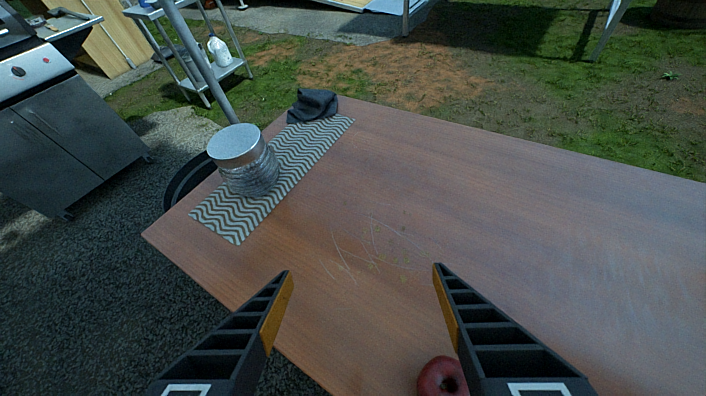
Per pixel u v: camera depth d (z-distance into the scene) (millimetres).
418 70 2461
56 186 1624
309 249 449
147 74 3205
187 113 2510
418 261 412
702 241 377
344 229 465
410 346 343
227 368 118
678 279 351
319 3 4067
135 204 1832
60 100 1508
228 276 437
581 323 335
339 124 653
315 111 678
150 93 2881
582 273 371
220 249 472
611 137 1669
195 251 476
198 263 460
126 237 1658
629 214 416
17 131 1417
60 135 1528
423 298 377
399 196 495
